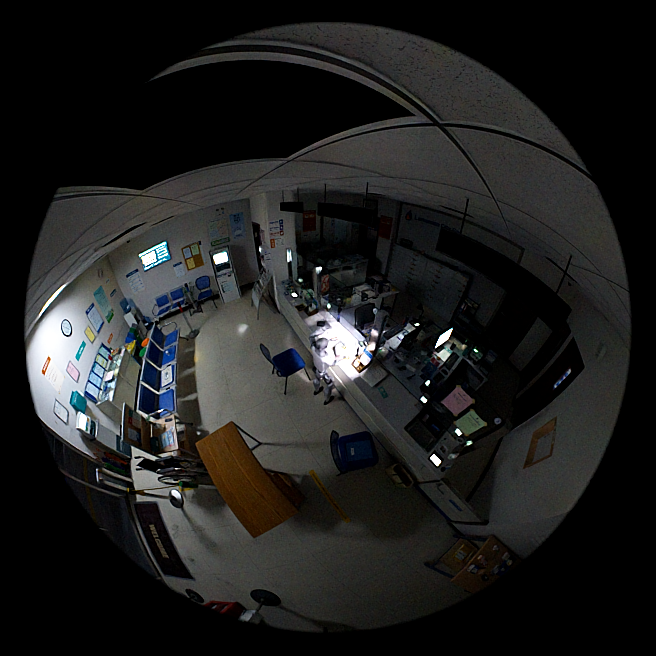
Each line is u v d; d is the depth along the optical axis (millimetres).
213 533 801
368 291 3651
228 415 2282
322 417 2411
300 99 97
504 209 410
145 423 1294
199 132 112
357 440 1764
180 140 105
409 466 1514
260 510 799
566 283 1091
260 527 675
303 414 2434
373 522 1210
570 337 897
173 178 278
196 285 4083
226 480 942
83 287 945
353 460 1580
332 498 1510
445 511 1009
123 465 854
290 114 141
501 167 125
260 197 2811
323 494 1552
